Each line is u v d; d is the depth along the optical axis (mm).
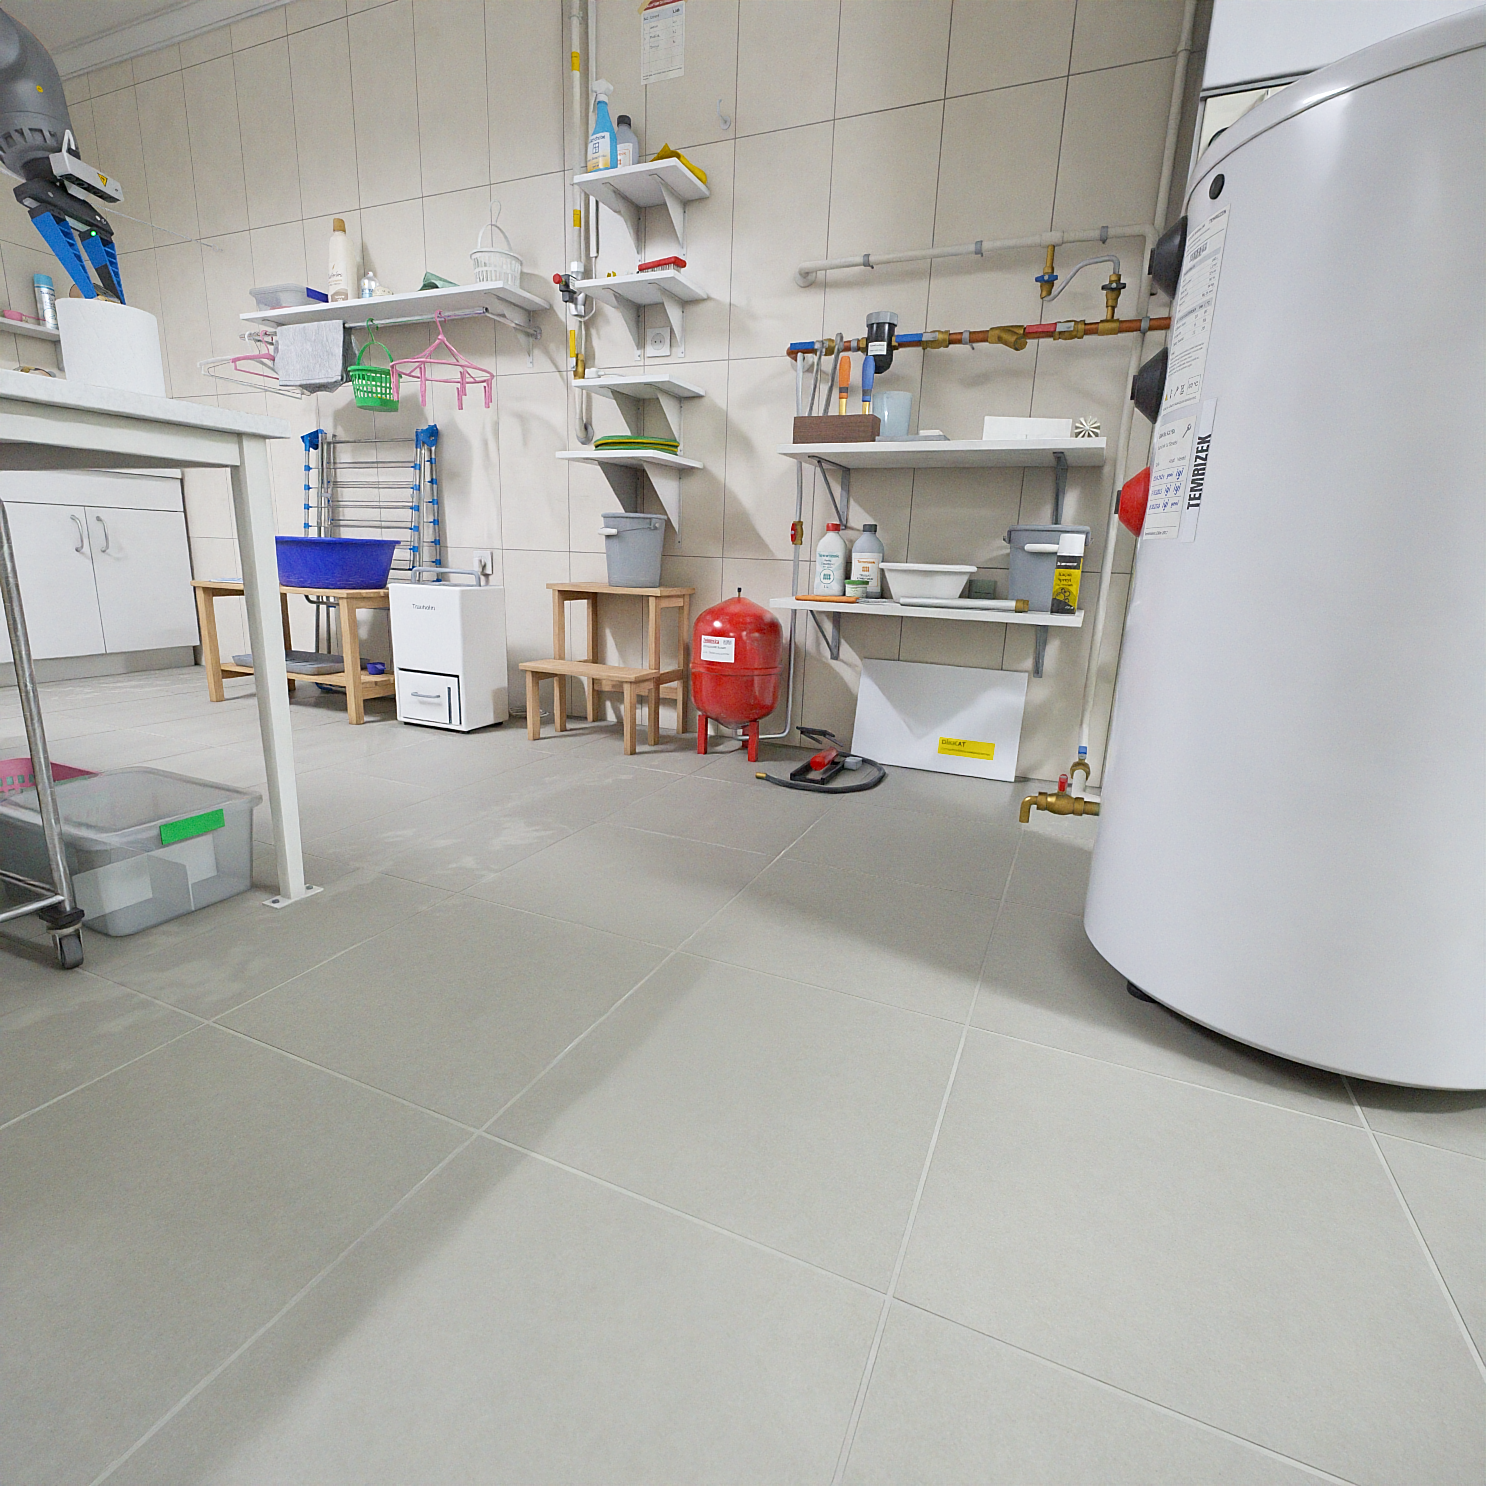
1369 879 889
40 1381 592
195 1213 743
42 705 2835
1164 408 1076
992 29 2014
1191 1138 887
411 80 2724
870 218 2217
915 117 2123
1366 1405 609
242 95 3034
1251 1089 974
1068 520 2164
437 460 2998
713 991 1148
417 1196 771
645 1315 660
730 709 2331
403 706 2700
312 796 1947
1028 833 1864
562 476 2789
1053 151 2012
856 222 2234
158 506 3517
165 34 3110
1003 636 2292
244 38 2977
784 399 2416
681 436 2573
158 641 3587
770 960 1241
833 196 2245
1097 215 2001
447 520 3035
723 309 2438
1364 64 792
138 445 1081
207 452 1164
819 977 1197
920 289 2201
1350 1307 689
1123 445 2014
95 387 998
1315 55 1424
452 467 2976
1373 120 794
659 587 2593
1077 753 1907
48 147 1093
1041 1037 1065
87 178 1103
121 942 1226
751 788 2141
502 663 2733
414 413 2999
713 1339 642
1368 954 903
